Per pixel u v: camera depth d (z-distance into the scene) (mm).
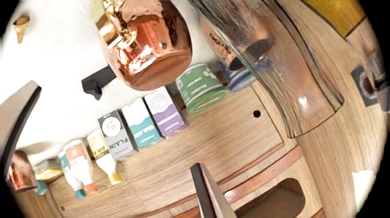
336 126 268
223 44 223
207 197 66
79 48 193
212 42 239
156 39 135
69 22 149
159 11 139
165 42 138
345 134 244
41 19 117
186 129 519
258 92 515
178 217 453
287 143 474
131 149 390
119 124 404
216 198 66
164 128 413
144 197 488
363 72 123
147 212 486
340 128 256
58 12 127
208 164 493
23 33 101
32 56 146
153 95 431
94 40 198
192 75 406
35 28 120
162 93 428
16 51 119
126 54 137
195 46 347
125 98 393
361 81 132
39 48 146
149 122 410
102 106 365
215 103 483
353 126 214
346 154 253
